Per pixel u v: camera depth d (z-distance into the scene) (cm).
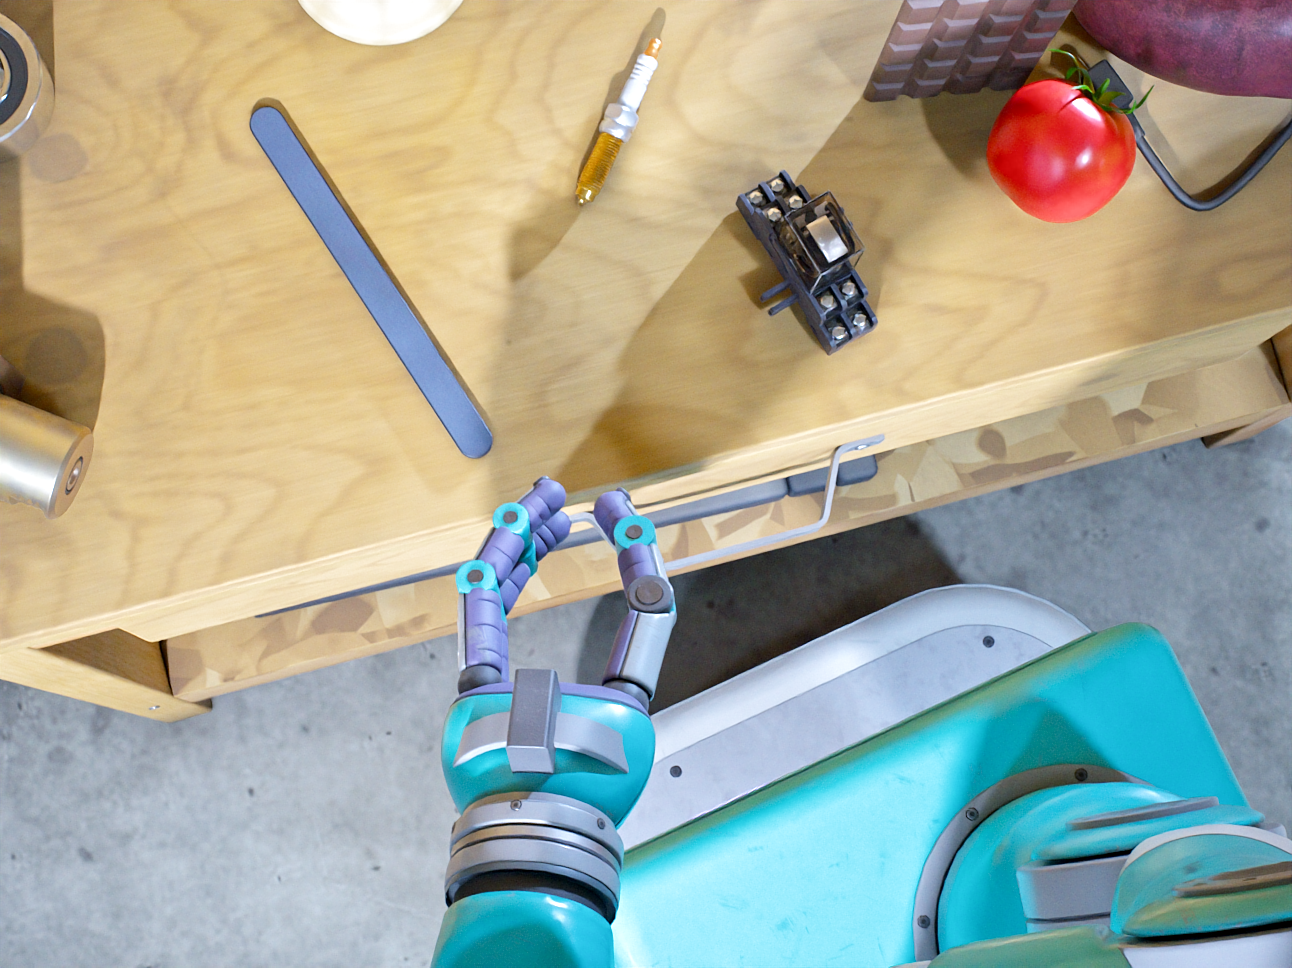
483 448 99.4
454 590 167.1
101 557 98.6
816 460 114.1
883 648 164.9
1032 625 165.5
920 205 101.9
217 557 98.8
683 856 107.2
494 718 81.5
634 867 107.3
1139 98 102.9
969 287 101.4
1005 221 101.9
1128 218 102.1
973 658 165.0
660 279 101.1
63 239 100.5
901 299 101.3
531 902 77.5
